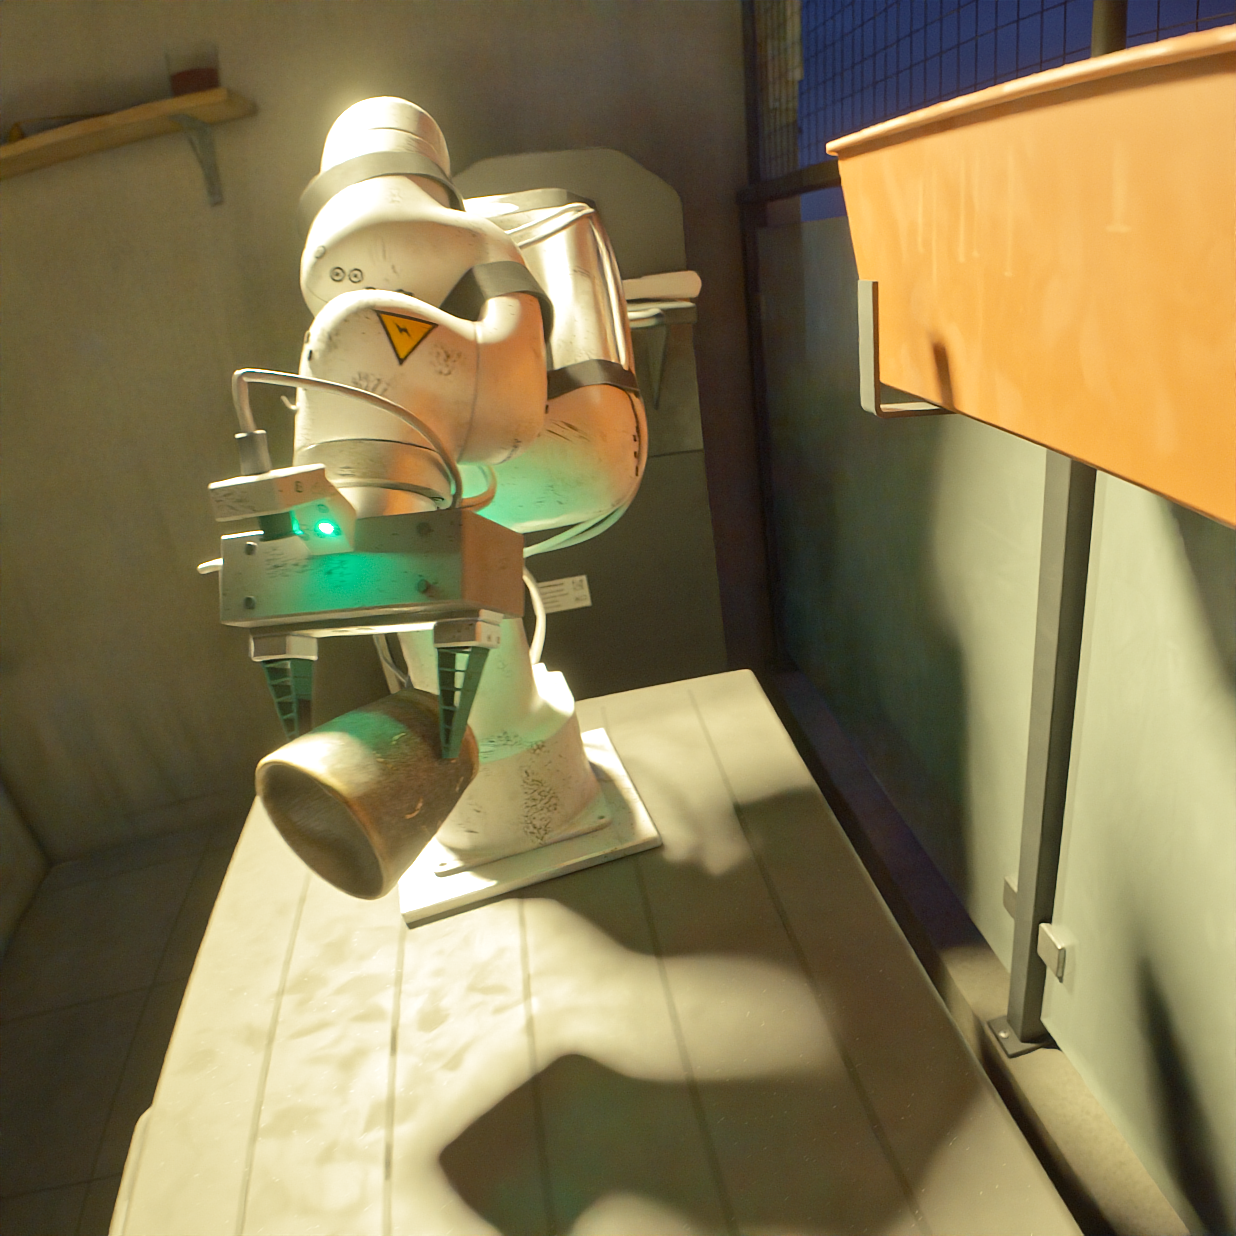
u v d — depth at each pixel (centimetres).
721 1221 38.1
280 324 118.7
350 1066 44.1
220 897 55.6
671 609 111.9
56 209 92.0
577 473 49.1
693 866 59.4
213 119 94.4
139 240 101.1
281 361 121.9
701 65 122.4
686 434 100.6
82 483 115.8
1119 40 49.3
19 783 134.0
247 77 95.4
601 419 49.2
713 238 140.1
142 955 126.0
